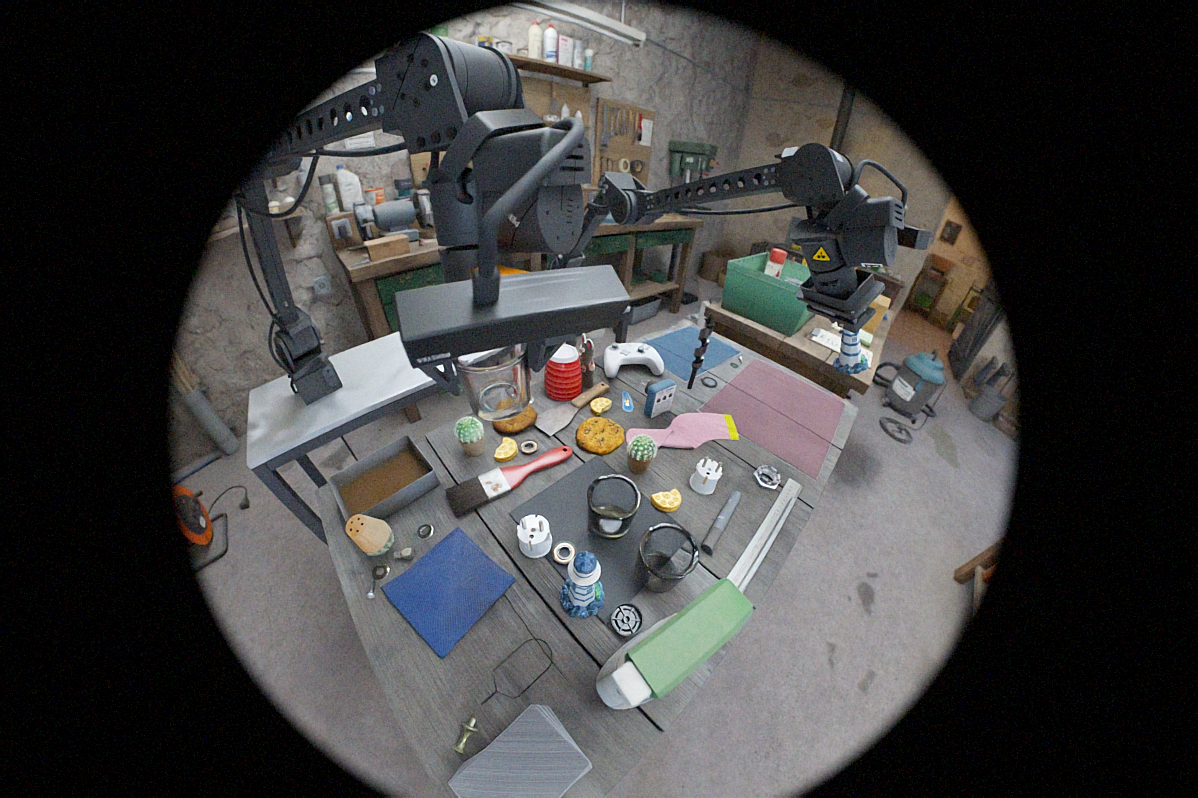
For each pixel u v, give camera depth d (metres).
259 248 0.384
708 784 0.661
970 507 1.410
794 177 0.309
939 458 1.724
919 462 1.686
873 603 1.055
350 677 0.795
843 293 0.355
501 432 0.602
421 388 0.712
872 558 1.209
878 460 1.684
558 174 0.158
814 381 0.979
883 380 2.430
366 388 0.681
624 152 2.272
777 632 1.001
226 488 1.229
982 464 1.698
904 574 1.138
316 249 1.359
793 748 0.713
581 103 1.799
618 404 0.685
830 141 2.336
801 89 2.417
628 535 0.456
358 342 1.792
